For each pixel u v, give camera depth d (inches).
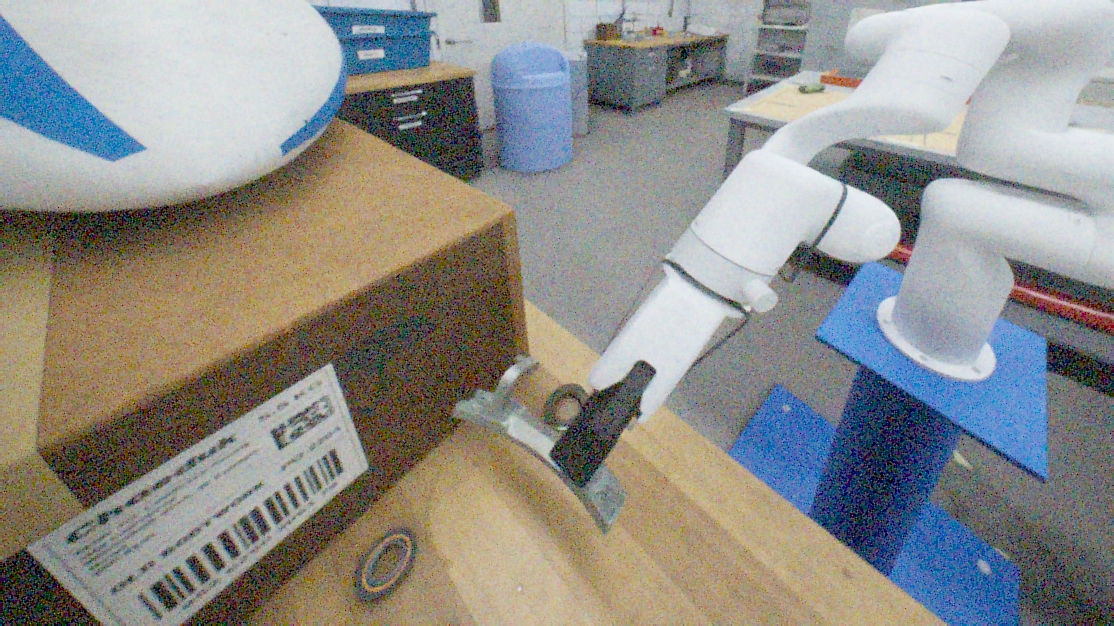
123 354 7.56
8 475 5.82
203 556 8.07
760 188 10.81
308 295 9.15
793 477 32.85
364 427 10.42
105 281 9.42
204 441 7.65
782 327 48.48
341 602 9.45
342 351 9.48
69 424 6.34
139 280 9.48
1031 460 14.31
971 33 13.05
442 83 73.57
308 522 9.77
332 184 14.46
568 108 92.08
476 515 11.09
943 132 46.09
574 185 83.87
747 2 173.67
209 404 7.61
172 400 7.15
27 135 8.76
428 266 10.89
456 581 9.83
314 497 9.71
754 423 36.99
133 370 7.25
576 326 47.85
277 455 8.79
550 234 66.30
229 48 12.61
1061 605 26.39
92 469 6.53
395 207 13.01
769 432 36.25
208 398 7.57
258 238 11.20
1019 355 18.64
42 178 8.67
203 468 7.73
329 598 9.50
